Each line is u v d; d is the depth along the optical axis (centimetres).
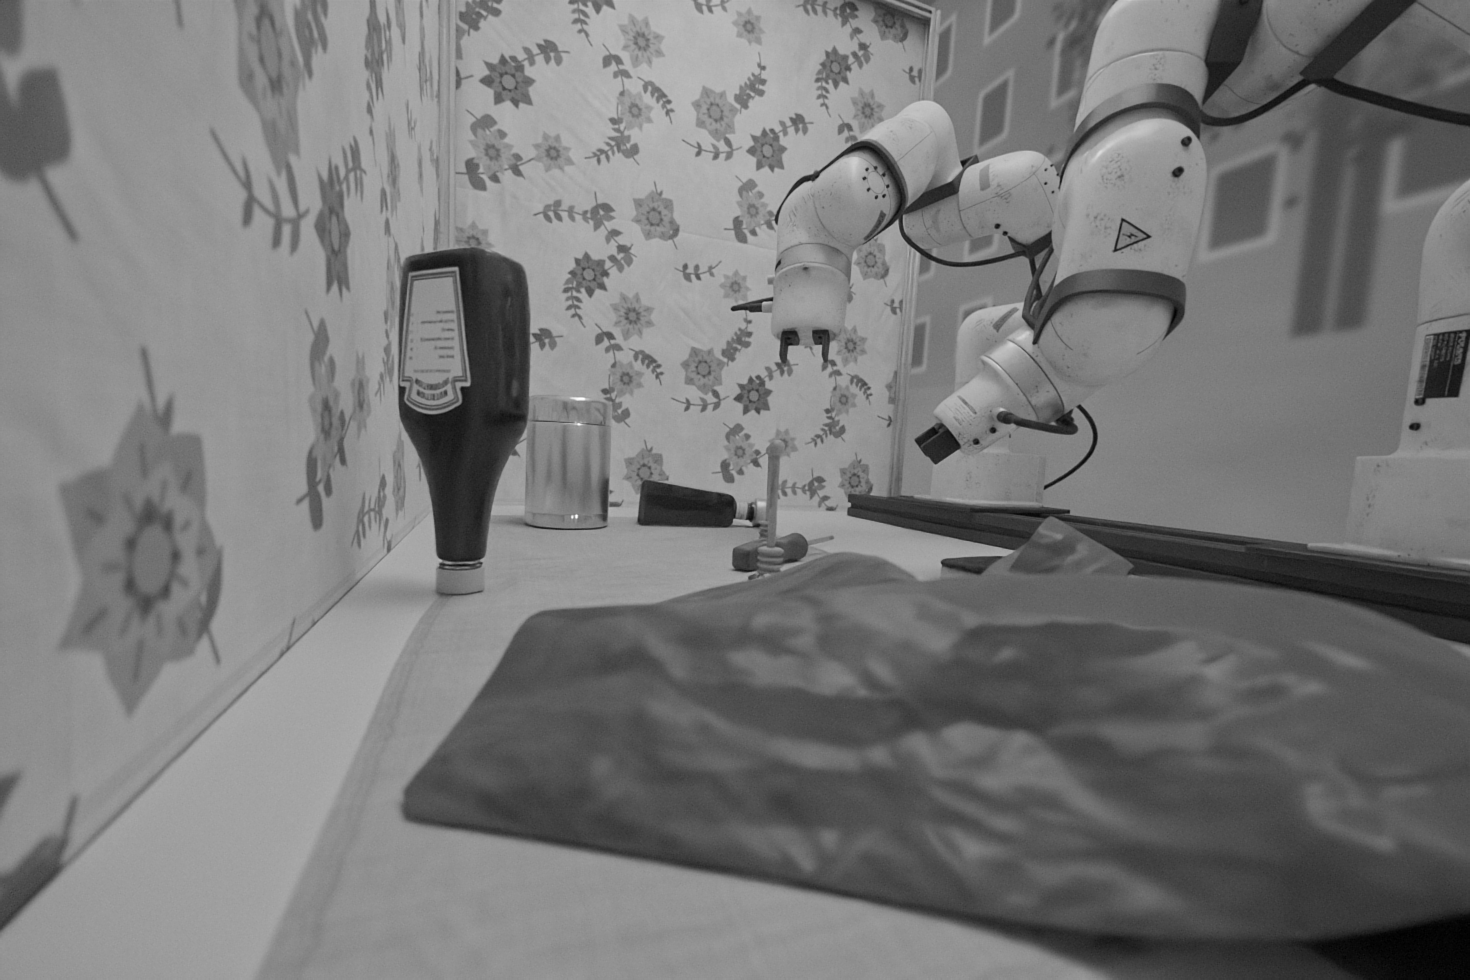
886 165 56.0
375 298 44.2
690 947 11.9
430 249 76.8
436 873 13.6
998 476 83.2
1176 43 42.3
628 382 100.1
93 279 14.0
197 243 18.7
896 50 112.3
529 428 70.1
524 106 91.0
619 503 101.3
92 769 14.3
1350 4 36.2
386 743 19.1
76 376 13.5
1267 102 43.8
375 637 29.4
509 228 91.6
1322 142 211.6
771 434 110.3
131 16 15.2
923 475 401.4
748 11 101.8
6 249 11.5
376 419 45.2
